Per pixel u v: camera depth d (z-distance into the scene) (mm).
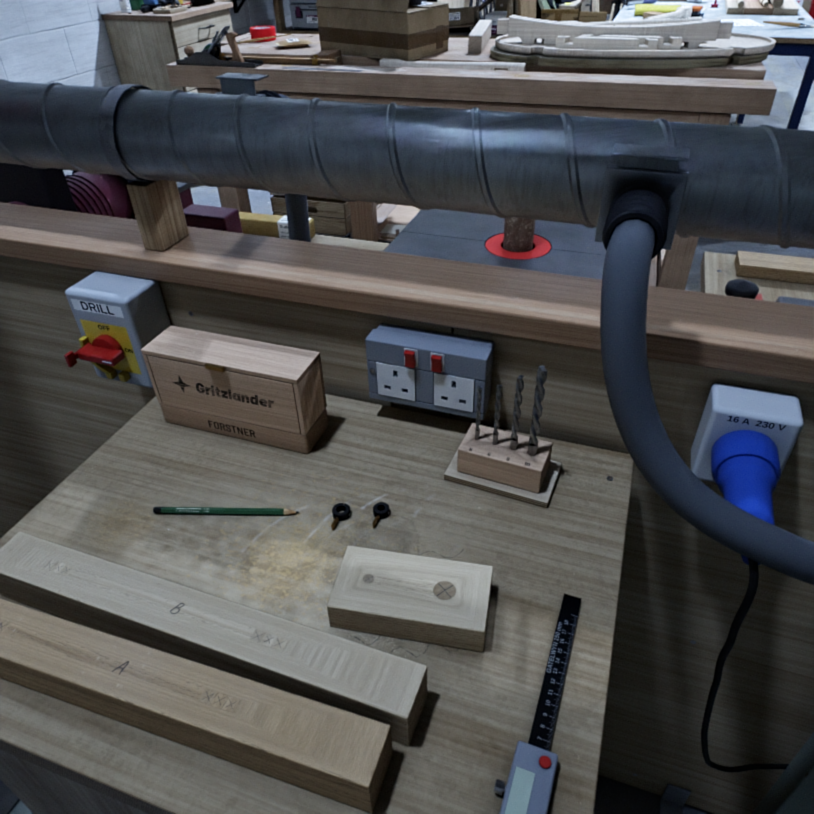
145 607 553
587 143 599
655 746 1131
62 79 3447
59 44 3391
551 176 613
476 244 1093
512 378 771
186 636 530
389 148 652
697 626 916
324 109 682
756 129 576
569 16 4589
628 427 521
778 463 627
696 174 573
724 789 1138
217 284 822
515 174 623
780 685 931
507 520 682
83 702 521
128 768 492
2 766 673
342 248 852
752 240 604
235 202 2857
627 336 490
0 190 1161
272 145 692
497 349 753
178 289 867
